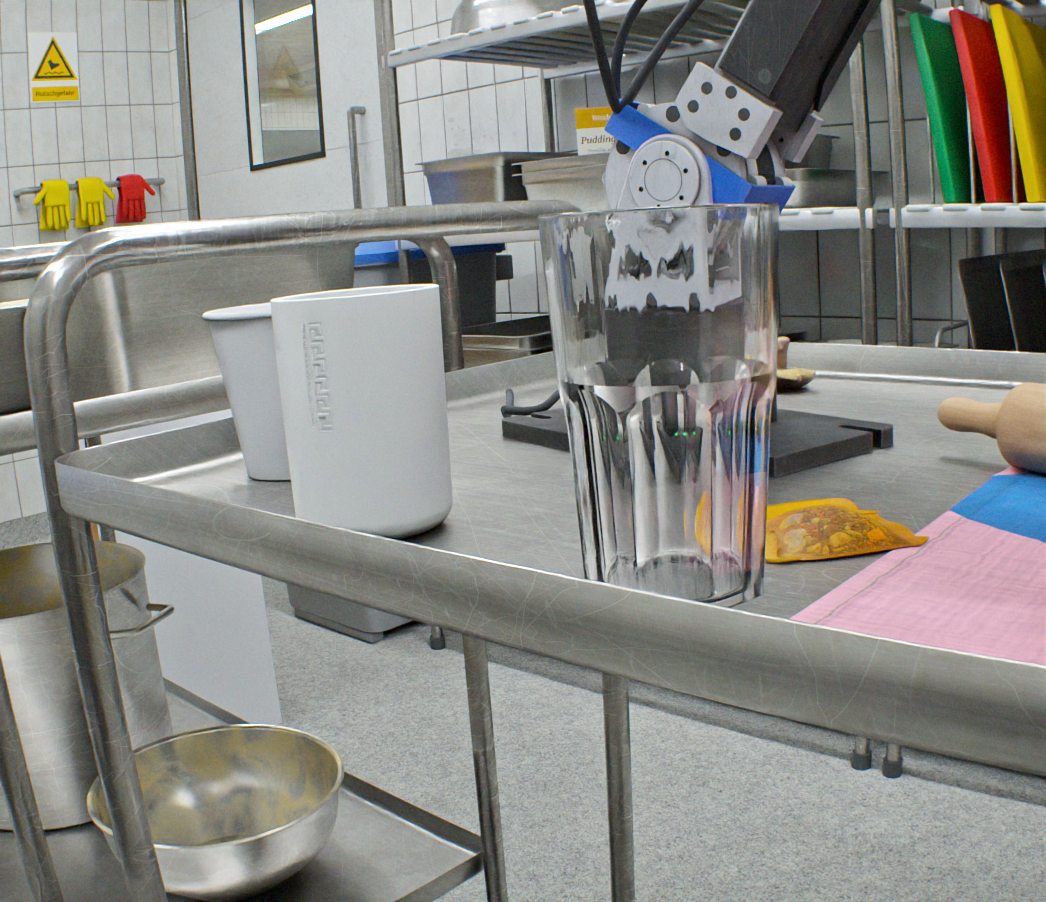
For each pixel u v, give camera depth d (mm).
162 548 2025
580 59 2520
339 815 1329
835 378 819
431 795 1871
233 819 1294
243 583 2117
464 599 348
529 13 2144
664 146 554
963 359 750
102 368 889
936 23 1576
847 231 2249
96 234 591
